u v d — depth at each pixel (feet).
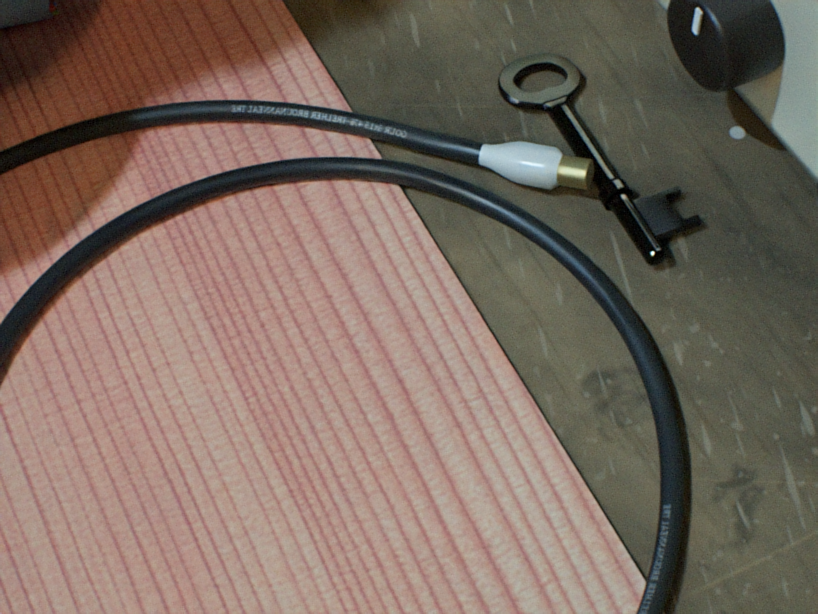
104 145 1.698
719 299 1.607
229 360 1.572
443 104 1.727
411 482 1.508
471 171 1.685
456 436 1.530
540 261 1.631
